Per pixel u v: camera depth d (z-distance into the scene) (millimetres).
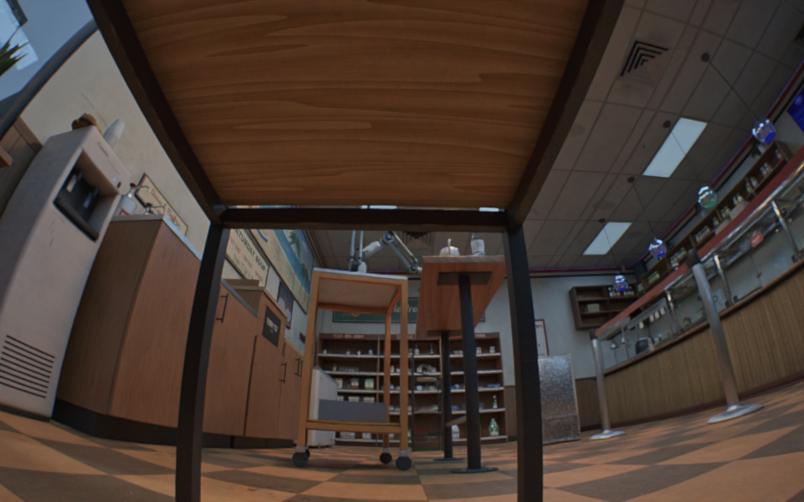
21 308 704
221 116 310
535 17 226
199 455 323
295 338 4916
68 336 901
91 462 479
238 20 227
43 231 812
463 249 6468
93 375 922
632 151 4152
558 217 5549
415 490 836
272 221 426
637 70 3118
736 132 3547
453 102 303
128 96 1570
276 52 256
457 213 436
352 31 244
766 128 2033
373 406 1570
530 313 386
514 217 412
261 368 2253
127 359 996
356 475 1170
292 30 240
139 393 1031
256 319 2228
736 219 1269
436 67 272
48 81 992
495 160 365
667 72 3034
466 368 1491
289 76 277
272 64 266
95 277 1124
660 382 3350
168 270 1296
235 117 312
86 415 853
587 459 1140
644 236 6009
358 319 6652
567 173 4632
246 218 428
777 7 1902
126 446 851
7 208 825
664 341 3551
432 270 1669
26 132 922
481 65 268
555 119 290
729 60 2675
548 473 946
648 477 547
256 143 344
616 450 1240
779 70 2529
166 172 2030
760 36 2278
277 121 320
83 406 860
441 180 395
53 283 852
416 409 5768
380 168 379
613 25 199
